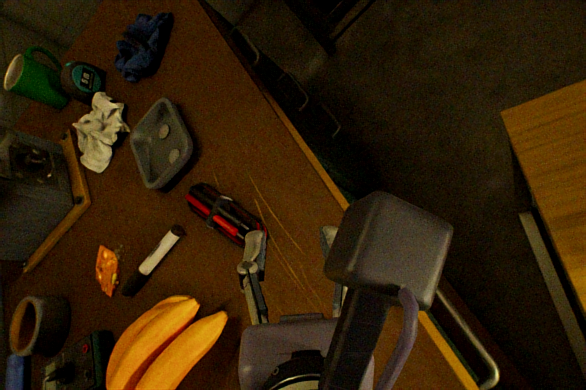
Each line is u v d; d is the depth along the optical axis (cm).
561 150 43.2
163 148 56.9
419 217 8.9
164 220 53.4
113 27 75.4
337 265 9.1
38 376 61.9
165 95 60.2
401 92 134.0
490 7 123.4
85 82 68.3
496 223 108.4
